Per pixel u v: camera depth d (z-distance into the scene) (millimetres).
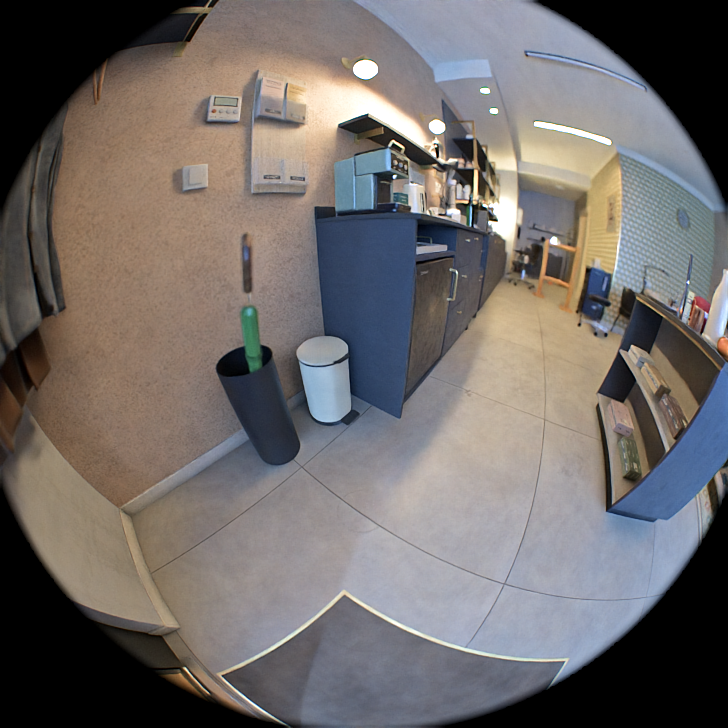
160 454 564
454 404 1125
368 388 1107
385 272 773
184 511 538
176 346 577
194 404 674
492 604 280
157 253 436
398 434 973
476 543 499
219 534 503
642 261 1280
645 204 841
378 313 873
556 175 2601
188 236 498
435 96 1132
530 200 4419
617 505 321
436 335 1119
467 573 409
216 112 326
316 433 982
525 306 2645
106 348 365
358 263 829
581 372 1266
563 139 1419
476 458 819
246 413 648
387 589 399
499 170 3389
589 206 2460
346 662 155
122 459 419
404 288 753
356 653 189
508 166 3034
